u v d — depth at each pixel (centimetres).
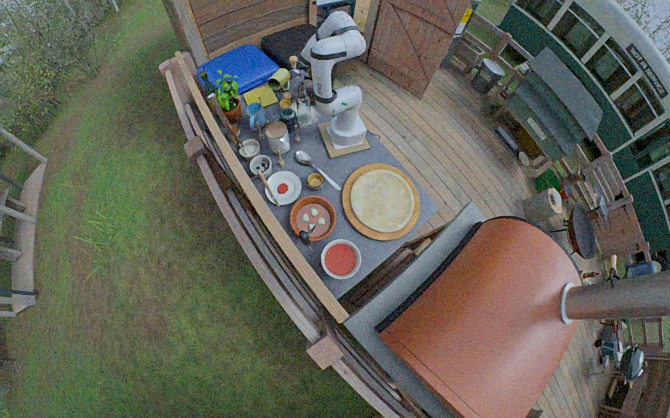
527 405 32.9
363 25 262.1
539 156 236.7
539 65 149.4
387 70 233.9
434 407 63.8
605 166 233.7
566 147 152.7
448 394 38.4
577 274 47.6
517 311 46.4
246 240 74.5
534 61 151.1
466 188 200.4
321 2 166.7
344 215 85.5
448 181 200.6
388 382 137.0
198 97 48.9
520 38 280.2
